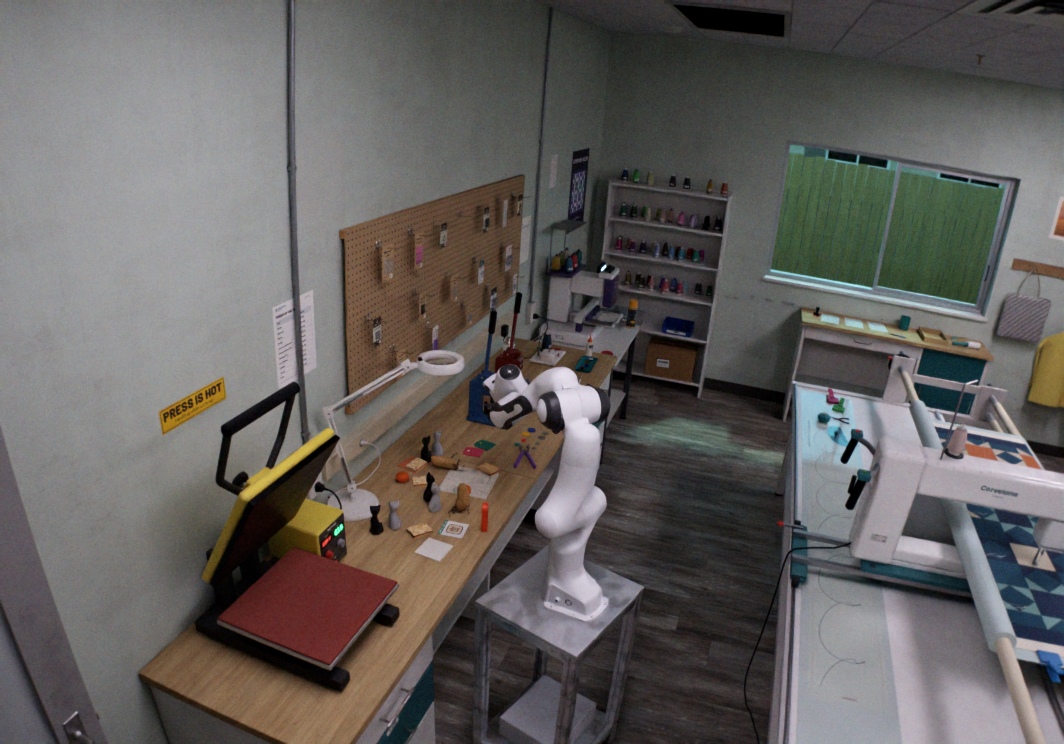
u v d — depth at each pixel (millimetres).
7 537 1154
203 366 1840
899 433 3675
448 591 2204
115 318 1513
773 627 3330
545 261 4726
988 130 4595
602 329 4951
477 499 2710
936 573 2365
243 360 2003
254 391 2080
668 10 3480
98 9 1280
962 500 2235
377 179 2523
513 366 2404
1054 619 2012
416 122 2703
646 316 5965
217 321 1862
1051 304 4854
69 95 1269
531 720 2450
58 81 1237
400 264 2769
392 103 2500
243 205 1868
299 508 2053
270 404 1709
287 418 1854
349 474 2518
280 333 2154
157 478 1732
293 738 1616
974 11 2172
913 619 2283
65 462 1437
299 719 1673
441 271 3146
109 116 1376
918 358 5002
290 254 2125
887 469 2272
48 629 1266
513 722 2435
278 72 1873
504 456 3030
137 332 1587
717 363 5923
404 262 2797
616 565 3743
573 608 2179
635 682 2968
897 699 1942
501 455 3036
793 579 2393
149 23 1412
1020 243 4787
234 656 1841
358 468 2807
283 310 2146
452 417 3328
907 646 2157
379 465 2878
